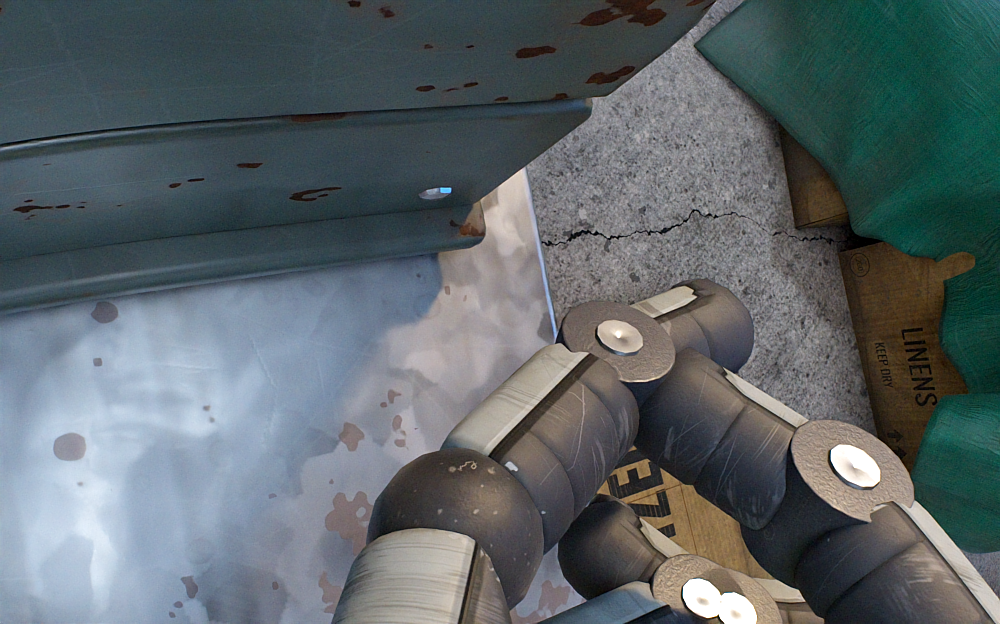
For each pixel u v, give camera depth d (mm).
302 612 196
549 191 1107
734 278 1222
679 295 115
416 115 122
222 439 192
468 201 195
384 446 207
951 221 1057
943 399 994
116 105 94
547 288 230
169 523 186
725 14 1256
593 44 107
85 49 77
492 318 222
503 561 76
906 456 1262
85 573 177
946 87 979
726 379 102
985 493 972
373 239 190
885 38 1041
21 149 100
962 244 1087
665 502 1099
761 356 1230
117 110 96
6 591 170
